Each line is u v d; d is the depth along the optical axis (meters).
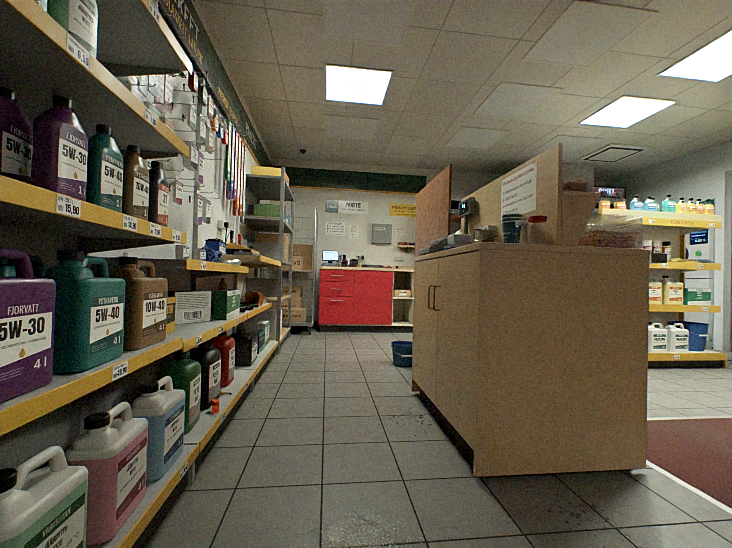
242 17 2.353
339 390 2.277
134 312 0.994
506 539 0.998
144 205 1.009
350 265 5.003
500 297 1.296
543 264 1.320
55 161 0.688
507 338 1.298
